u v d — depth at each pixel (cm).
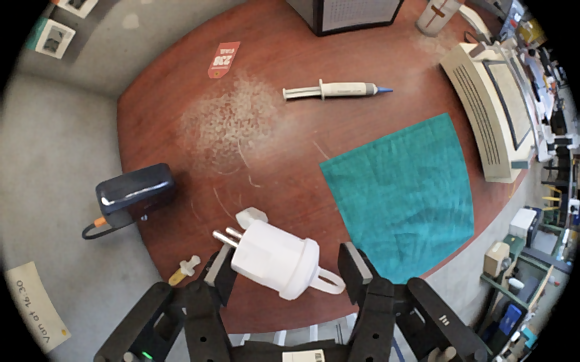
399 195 21.7
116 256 20.3
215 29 24.0
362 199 22.4
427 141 20.6
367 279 6.7
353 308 23.5
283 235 9.3
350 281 7.9
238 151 24.4
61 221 10.3
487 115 13.0
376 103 21.5
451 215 20.3
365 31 20.6
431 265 21.1
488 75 10.3
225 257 8.6
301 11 19.4
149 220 27.8
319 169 23.2
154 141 26.6
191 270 26.2
